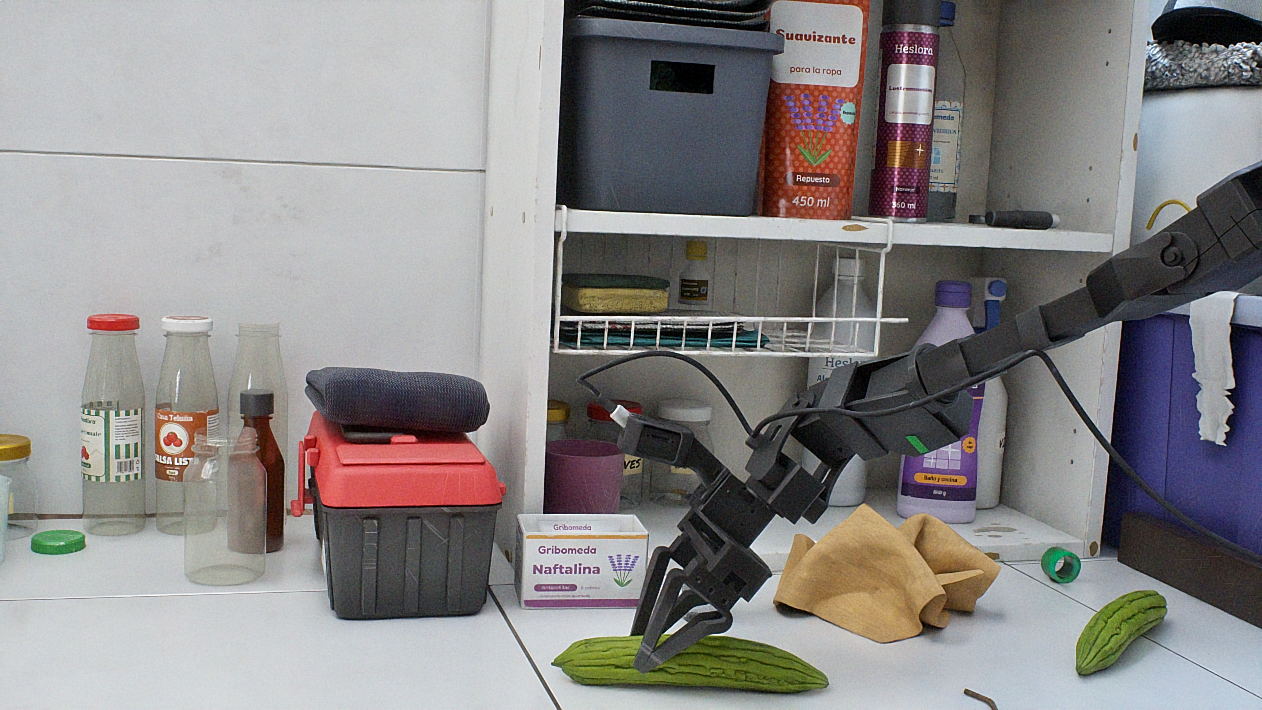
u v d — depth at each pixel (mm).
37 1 1248
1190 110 1297
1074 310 792
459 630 1056
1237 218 691
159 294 1316
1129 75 1290
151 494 1340
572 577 1117
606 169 1181
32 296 1283
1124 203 1308
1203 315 1222
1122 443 1381
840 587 1131
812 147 1277
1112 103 1315
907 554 1086
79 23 1261
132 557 1202
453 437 1178
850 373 923
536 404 1173
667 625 980
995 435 1459
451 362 1406
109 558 1195
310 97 1329
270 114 1321
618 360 941
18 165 1264
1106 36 1324
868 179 1497
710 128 1201
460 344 1406
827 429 929
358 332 1375
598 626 1082
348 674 951
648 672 941
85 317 1300
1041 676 1012
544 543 1109
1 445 1222
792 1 1278
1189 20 1332
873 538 1105
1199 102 1287
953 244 1265
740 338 1254
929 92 1305
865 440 921
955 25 1500
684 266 1452
